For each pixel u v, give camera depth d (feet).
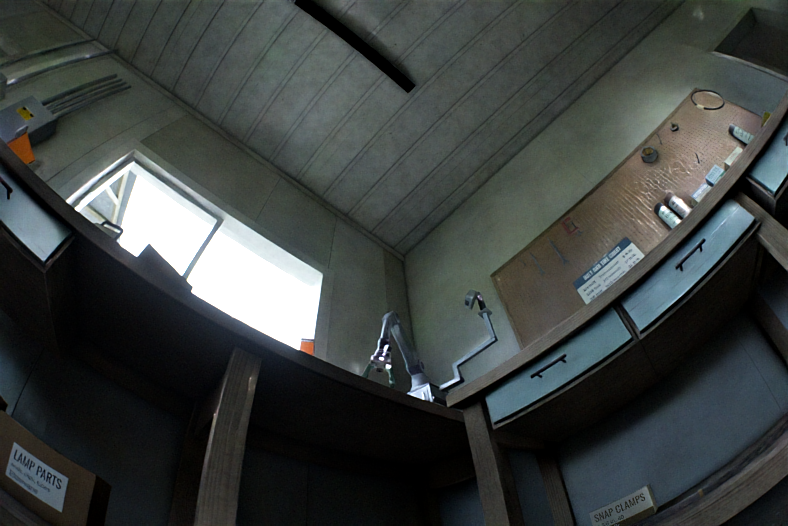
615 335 2.534
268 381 2.966
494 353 6.103
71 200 3.199
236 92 7.186
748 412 1.950
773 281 2.314
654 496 2.404
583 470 3.461
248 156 8.059
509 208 8.120
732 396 2.273
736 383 2.306
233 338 2.521
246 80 7.045
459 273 8.333
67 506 0.716
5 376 1.243
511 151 9.085
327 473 4.028
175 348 2.589
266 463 3.492
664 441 2.783
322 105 7.826
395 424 3.777
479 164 9.291
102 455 1.885
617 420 3.536
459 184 9.655
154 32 5.523
